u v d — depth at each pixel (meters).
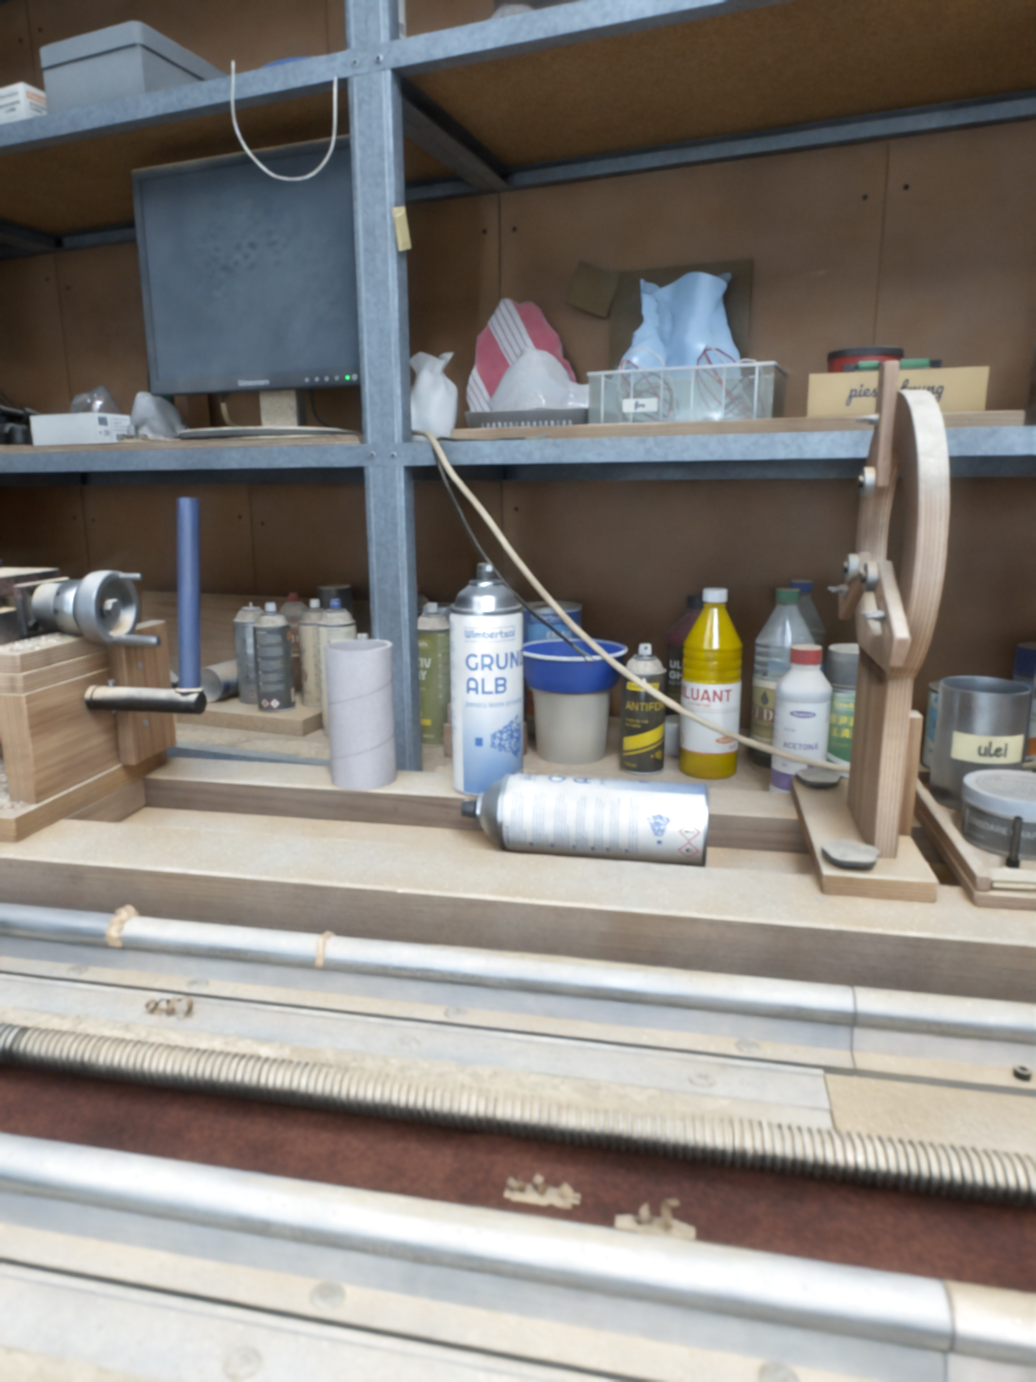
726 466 1.420
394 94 1.078
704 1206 0.465
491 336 1.425
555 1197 0.468
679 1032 0.599
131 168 1.418
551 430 1.155
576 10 0.975
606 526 1.510
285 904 0.697
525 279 1.474
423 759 1.341
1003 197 1.212
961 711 0.776
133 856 0.738
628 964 0.611
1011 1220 0.454
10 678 0.767
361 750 0.886
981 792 0.701
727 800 0.857
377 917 0.683
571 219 1.427
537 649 1.382
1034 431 0.899
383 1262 0.409
